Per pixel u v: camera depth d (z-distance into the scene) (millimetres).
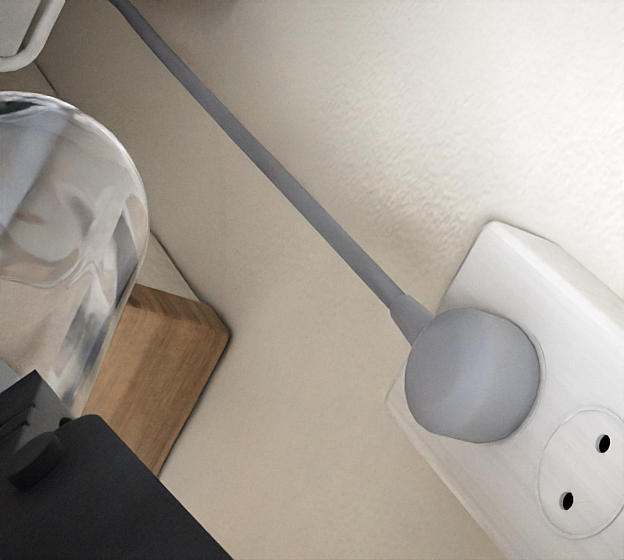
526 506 380
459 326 384
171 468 595
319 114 574
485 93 490
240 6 655
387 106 536
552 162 453
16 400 141
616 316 383
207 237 622
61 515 90
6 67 499
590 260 427
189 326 566
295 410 533
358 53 562
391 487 475
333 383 518
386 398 443
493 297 414
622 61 438
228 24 660
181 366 573
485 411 377
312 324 539
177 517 78
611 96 438
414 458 470
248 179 606
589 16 456
